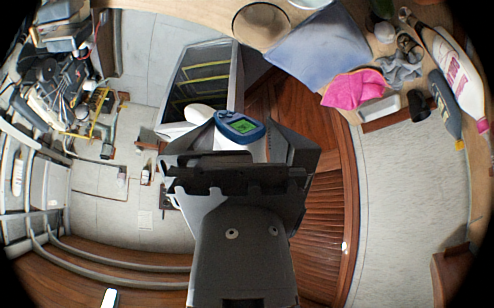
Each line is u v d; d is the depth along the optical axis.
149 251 1.399
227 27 0.204
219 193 0.073
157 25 0.729
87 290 0.282
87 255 0.623
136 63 1.059
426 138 0.256
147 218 1.518
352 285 0.378
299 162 0.092
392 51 0.157
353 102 0.327
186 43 0.968
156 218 1.587
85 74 0.617
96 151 1.301
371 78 0.262
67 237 0.668
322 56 0.244
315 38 0.204
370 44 0.173
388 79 0.216
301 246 0.799
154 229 1.530
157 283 0.750
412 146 0.319
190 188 0.079
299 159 0.091
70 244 0.606
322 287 0.567
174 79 0.863
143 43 0.859
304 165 0.094
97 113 0.868
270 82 1.377
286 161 0.102
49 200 0.444
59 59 0.248
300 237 0.823
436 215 0.165
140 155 1.564
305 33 0.197
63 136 0.835
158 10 0.144
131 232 1.349
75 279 0.281
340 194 0.684
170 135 0.823
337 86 0.330
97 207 1.167
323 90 0.361
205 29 0.856
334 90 0.349
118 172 1.343
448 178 0.144
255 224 0.067
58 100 0.391
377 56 0.193
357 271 0.395
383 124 0.413
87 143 1.190
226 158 0.080
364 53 0.193
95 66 0.666
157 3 0.129
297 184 0.078
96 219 1.116
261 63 1.229
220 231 0.064
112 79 1.163
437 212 0.164
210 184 0.077
